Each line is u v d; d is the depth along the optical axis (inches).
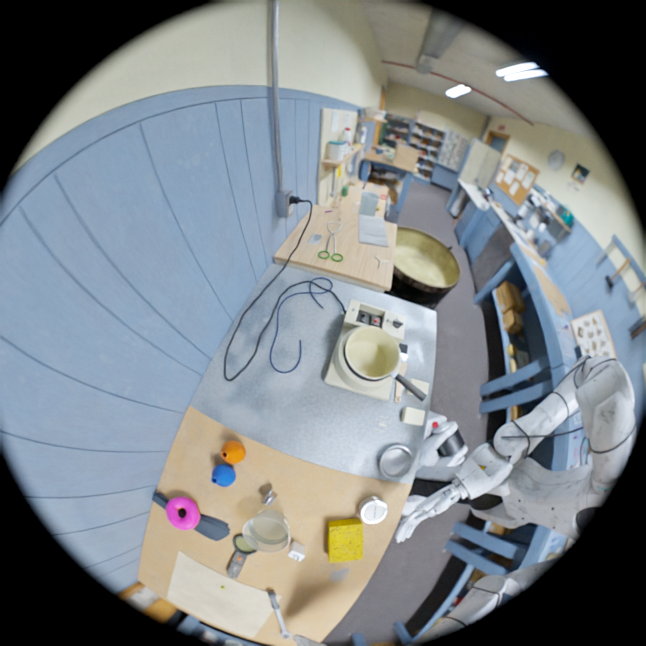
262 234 25.18
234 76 6.99
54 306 4.30
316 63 12.77
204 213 14.04
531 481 6.73
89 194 4.34
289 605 6.26
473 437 45.40
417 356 23.59
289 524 13.42
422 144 120.39
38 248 2.51
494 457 9.60
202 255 15.99
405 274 52.43
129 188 6.65
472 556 15.37
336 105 26.72
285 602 6.58
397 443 18.24
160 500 11.89
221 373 21.69
